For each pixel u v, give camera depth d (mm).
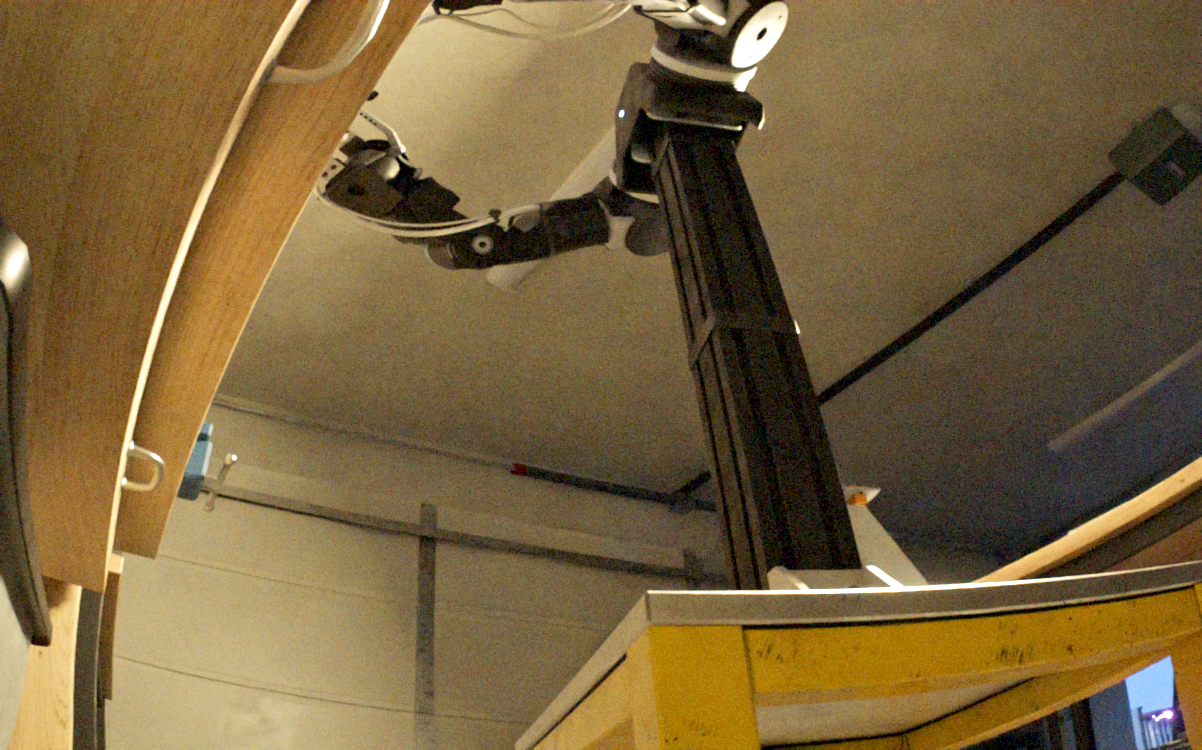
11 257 223
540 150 2604
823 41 2276
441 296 3145
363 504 3513
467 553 3595
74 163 417
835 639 315
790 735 551
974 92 2422
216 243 651
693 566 4086
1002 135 2572
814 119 2532
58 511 782
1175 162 2387
